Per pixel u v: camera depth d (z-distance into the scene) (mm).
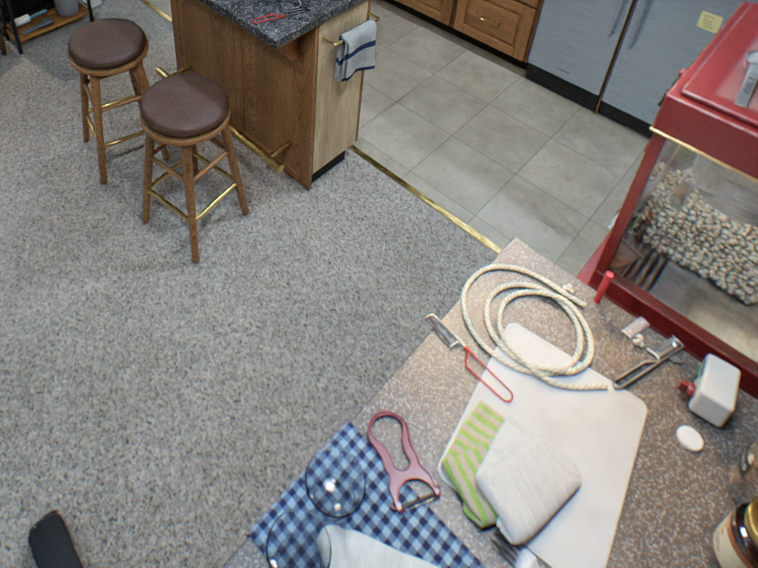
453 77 3360
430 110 3139
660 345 1220
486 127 3035
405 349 2126
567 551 956
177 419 1944
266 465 1839
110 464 1842
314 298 2284
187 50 3083
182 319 2218
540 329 1253
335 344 2141
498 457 1036
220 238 2504
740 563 893
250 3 2287
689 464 1054
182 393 2009
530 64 3292
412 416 1118
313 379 2044
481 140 2960
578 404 1132
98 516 1736
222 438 1899
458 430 1097
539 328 1255
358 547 955
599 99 3064
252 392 2011
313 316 2226
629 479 1036
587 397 1142
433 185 2730
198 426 1927
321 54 2349
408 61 3480
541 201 2654
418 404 1135
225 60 2837
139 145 2941
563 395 1145
